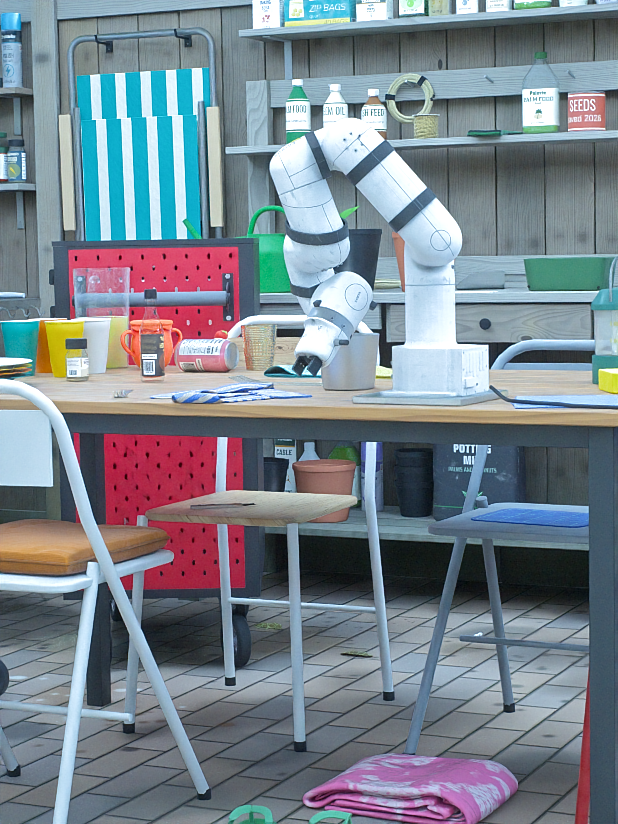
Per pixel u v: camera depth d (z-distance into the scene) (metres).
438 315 3.020
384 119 5.452
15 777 3.611
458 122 5.504
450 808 3.255
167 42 5.886
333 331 2.988
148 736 3.895
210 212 5.787
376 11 5.454
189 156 5.799
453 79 5.444
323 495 4.105
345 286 3.012
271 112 5.707
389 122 5.594
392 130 5.592
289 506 3.943
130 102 5.906
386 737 3.853
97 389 3.437
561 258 4.924
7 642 4.851
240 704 4.152
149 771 3.635
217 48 5.814
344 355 3.284
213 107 5.741
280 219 5.774
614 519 2.856
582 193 5.365
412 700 4.160
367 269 5.152
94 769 3.656
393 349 3.051
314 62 5.680
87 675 4.161
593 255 5.314
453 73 5.443
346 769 3.624
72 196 5.988
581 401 2.987
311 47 5.680
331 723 3.973
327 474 5.275
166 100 5.851
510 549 5.528
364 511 5.527
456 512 5.253
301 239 3.006
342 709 4.091
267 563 5.813
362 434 3.029
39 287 6.114
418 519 5.350
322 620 5.060
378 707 4.103
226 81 5.812
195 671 4.482
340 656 4.616
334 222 3.005
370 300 3.036
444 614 3.767
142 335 3.575
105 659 4.160
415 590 5.471
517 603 5.247
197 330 4.411
